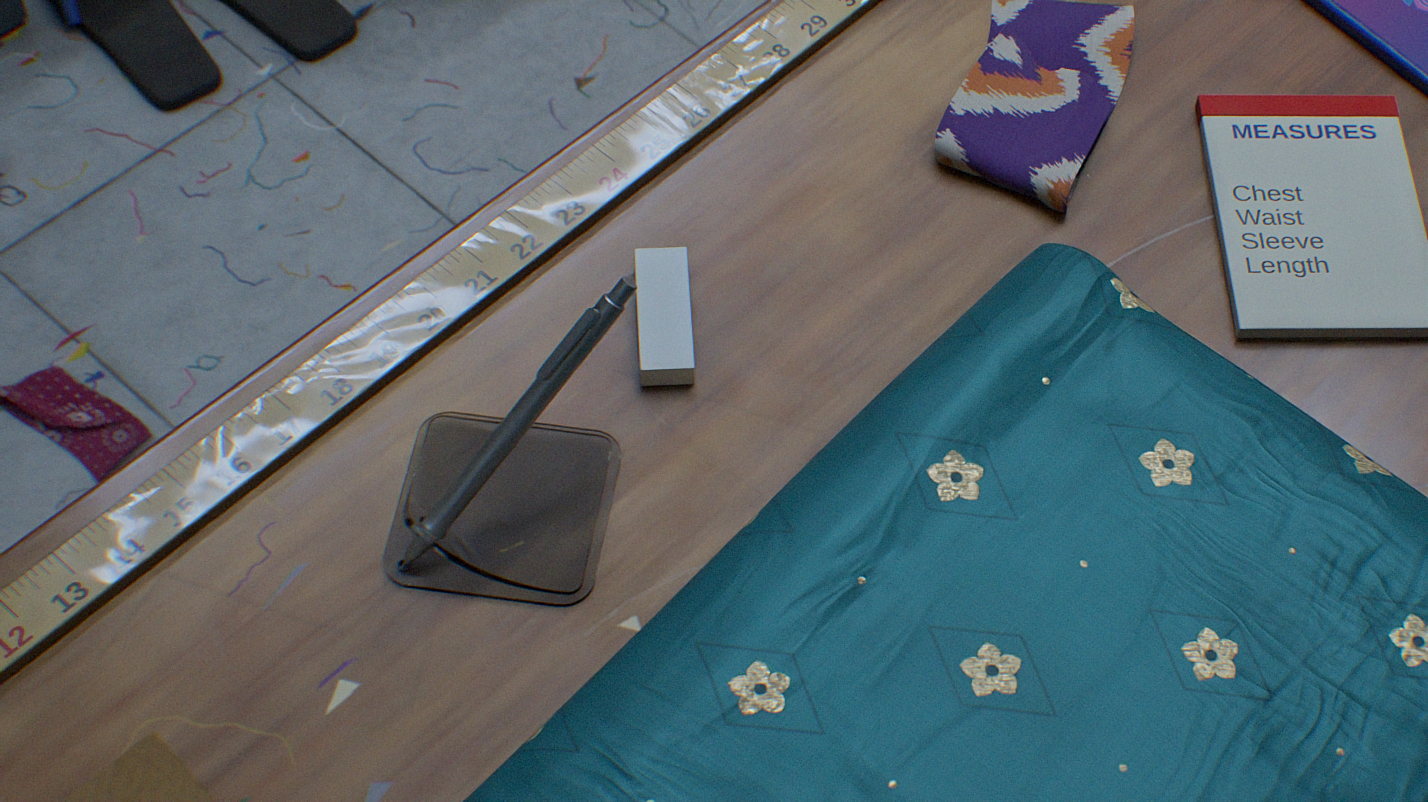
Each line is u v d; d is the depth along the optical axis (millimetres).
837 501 906
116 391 1944
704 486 922
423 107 2151
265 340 1986
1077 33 1074
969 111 1028
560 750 841
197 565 882
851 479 912
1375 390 978
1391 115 1057
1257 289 993
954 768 849
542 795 828
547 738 845
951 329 965
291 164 2099
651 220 997
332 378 928
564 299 969
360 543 894
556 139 2142
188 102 2124
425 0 2228
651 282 963
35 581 864
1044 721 863
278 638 867
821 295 981
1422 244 1015
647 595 891
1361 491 935
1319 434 952
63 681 850
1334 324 986
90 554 873
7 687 847
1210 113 1048
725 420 941
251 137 2113
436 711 856
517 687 864
